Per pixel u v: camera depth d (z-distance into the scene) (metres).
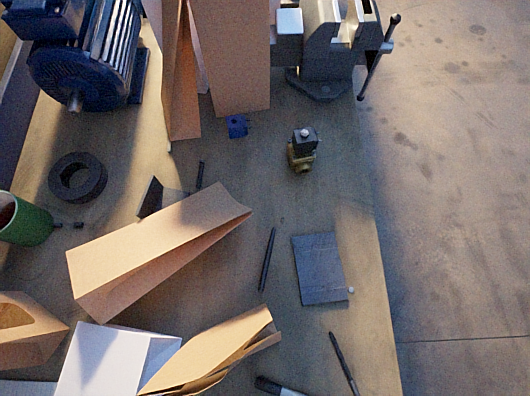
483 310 1.333
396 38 1.939
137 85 0.658
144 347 0.377
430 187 1.554
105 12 0.545
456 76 1.823
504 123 1.698
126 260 0.424
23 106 0.619
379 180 1.570
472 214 1.500
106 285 0.397
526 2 2.072
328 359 0.472
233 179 0.588
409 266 1.408
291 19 0.557
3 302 0.446
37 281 0.517
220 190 0.558
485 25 1.984
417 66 1.852
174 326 0.491
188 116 0.572
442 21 1.997
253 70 0.547
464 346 1.281
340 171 0.593
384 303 0.503
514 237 1.455
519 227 1.473
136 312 0.499
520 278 1.383
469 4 2.059
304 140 0.514
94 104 0.598
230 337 0.306
